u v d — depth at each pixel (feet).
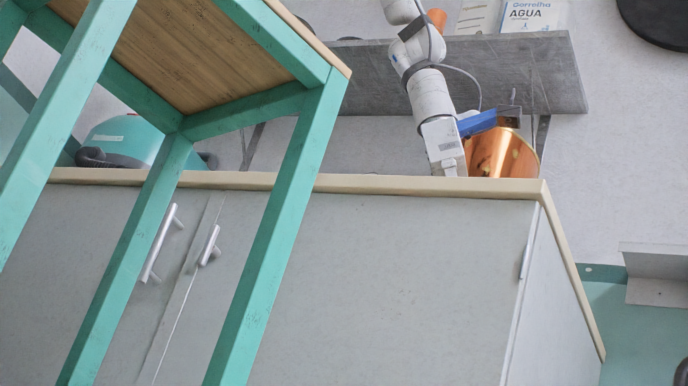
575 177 6.450
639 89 6.658
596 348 5.479
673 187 6.131
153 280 4.829
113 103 6.932
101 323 4.292
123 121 6.132
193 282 4.788
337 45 6.846
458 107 7.050
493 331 4.012
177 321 4.686
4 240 2.901
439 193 4.510
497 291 4.111
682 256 5.511
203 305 4.680
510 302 4.058
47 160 3.049
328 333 4.316
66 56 3.226
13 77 6.064
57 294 5.100
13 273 5.321
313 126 3.975
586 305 5.149
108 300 4.337
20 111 6.127
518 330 4.043
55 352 4.873
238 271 4.718
